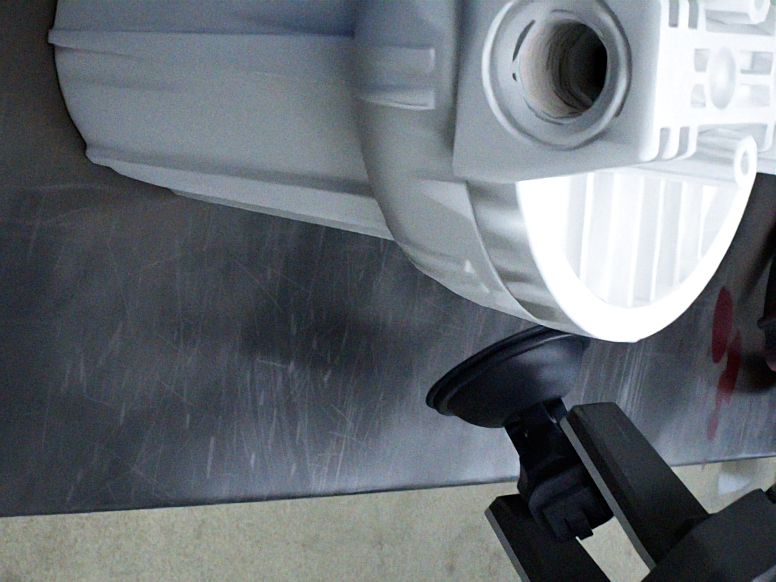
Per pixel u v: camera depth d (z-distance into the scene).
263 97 0.369
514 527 0.503
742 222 0.775
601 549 2.707
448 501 2.291
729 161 0.323
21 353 0.419
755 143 0.329
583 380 0.669
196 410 0.479
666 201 0.379
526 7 0.306
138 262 0.449
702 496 3.015
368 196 0.365
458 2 0.316
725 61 0.318
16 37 0.399
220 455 0.491
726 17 0.322
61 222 0.423
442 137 0.323
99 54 0.399
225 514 1.899
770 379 0.837
